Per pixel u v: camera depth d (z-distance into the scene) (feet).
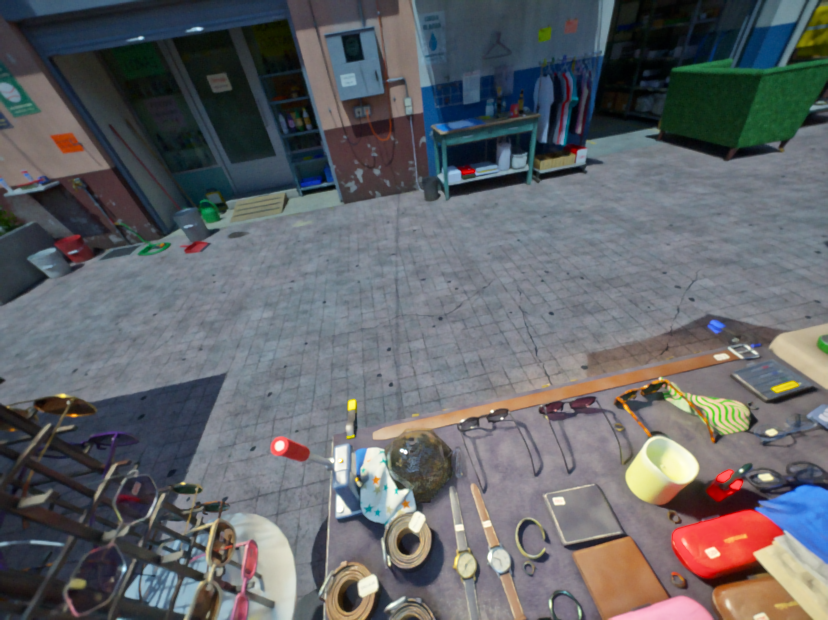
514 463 2.181
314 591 3.780
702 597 1.567
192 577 1.366
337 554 1.907
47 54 10.287
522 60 12.288
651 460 1.845
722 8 14.704
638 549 1.713
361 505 1.977
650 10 18.185
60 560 0.994
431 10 10.955
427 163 14.074
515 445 2.276
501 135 11.976
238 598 1.545
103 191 12.678
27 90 10.523
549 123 12.204
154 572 2.136
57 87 10.740
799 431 2.099
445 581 1.743
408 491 2.011
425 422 2.501
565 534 1.801
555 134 12.565
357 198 14.516
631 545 1.727
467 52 11.848
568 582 1.674
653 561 1.694
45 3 9.432
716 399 2.332
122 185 12.659
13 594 1.138
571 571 1.706
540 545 1.811
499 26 11.531
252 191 16.895
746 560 1.538
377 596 1.696
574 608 1.596
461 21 11.268
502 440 2.318
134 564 1.223
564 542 1.774
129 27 10.286
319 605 3.657
